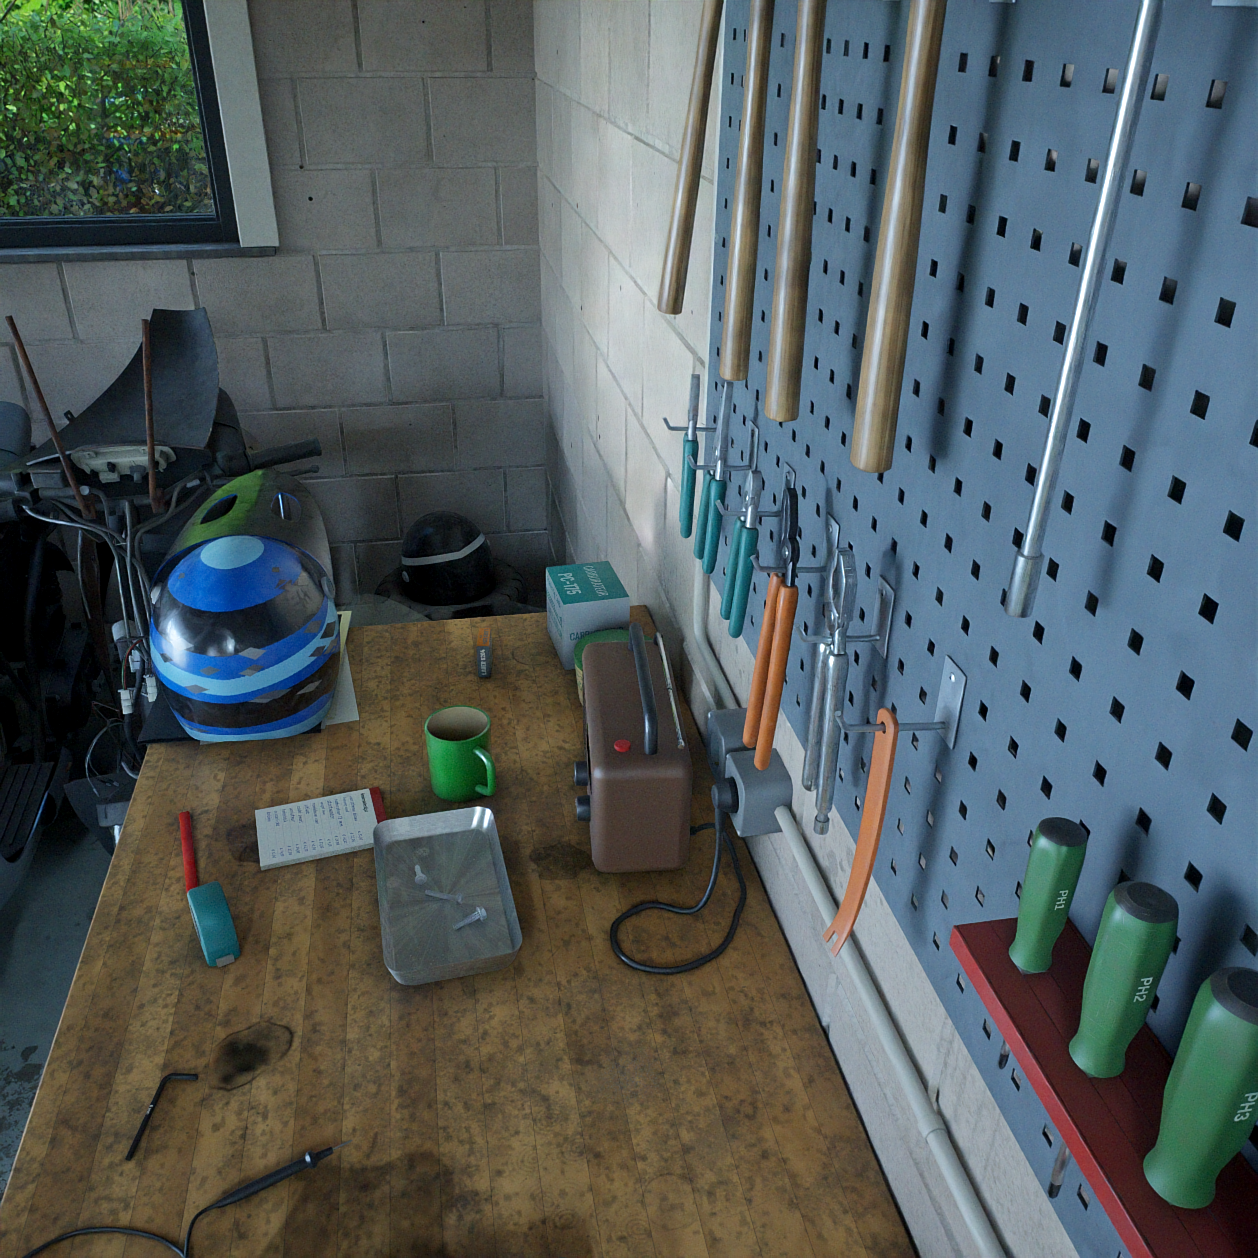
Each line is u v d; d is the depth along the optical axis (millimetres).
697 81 995
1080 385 547
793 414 823
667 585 1689
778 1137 990
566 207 2444
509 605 2405
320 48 2712
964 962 579
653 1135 991
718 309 1193
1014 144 631
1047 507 515
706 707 1495
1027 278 587
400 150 2852
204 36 2709
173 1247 896
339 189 2872
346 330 3052
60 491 1900
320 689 1488
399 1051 1067
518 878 1277
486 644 1629
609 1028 1093
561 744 1506
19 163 3811
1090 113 522
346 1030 1088
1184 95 458
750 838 1324
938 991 770
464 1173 958
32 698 2493
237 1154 972
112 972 1150
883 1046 894
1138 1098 498
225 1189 943
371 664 1681
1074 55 531
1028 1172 710
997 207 611
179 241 2921
